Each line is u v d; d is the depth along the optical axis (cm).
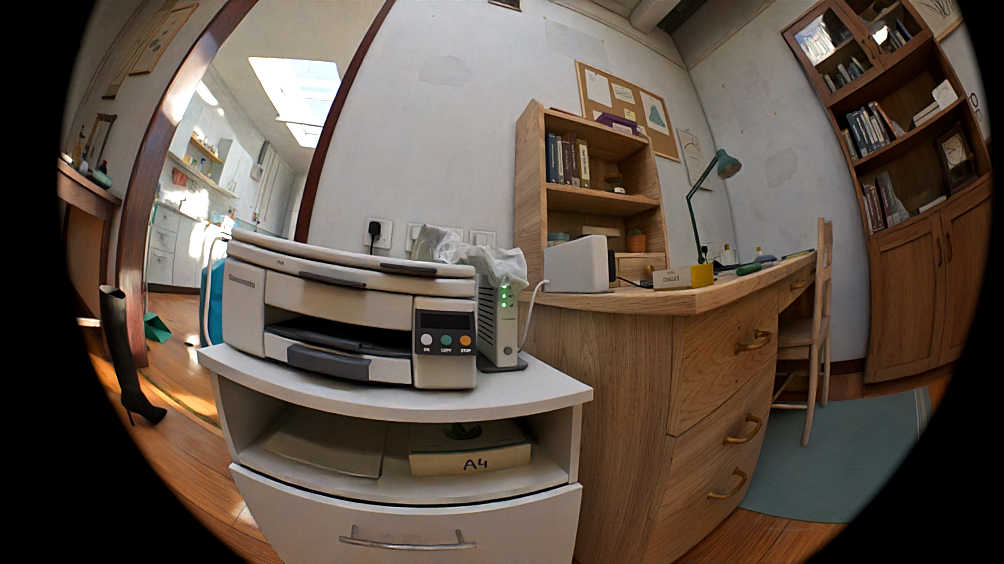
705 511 15.4
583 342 44.3
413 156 82.9
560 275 54.2
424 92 92.0
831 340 60.4
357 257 31.8
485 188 89.0
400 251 72.0
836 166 79.1
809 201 95.3
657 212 88.9
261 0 120.4
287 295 25.6
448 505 22.5
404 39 96.5
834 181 80.1
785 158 113.1
